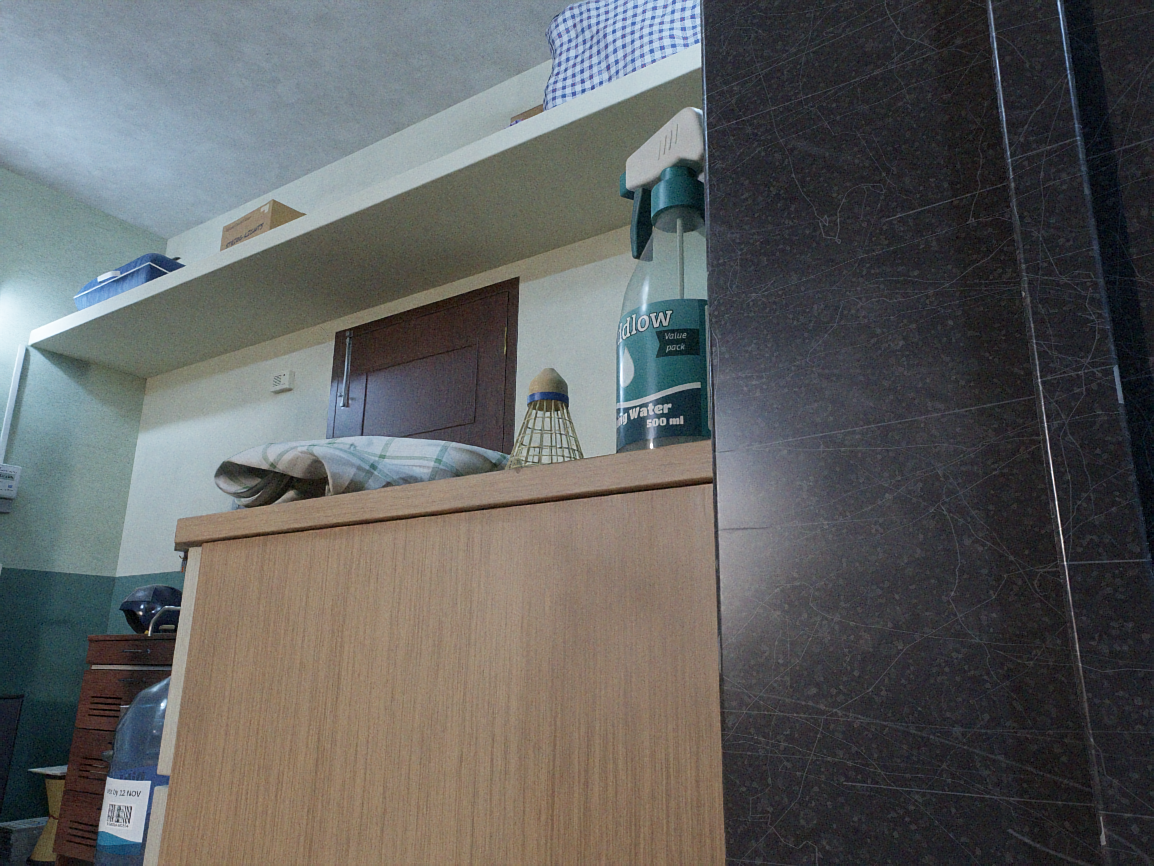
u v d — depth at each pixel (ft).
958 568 0.727
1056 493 0.666
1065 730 0.659
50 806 11.094
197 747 1.741
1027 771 0.667
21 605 12.233
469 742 1.350
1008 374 0.739
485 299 10.017
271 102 11.193
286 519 1.713
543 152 7.765
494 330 9.816
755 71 0.963
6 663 11.989
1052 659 0.674
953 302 0.779
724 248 0.934
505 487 1.400
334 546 1.641
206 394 13.061
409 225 9.094
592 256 9.220
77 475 13.092
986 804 0.678
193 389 13.307
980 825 0.677
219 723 1.718
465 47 10.132
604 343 8.856
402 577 1.517
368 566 1.574
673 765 1.145
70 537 12.889
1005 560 0.708
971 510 0.731
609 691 1.226
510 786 1.287
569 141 7.597
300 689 1.604
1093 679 0.626
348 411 11.008
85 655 12.845
